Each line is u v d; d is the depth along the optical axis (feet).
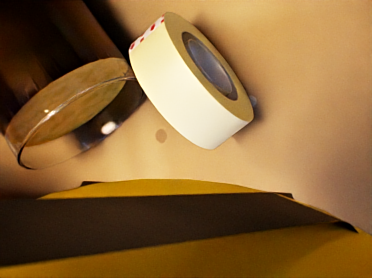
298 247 0.166
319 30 0.721
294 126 0.742
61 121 0.804
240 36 0.766
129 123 0.849
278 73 0.747
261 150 0.763
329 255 0.167
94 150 0.879
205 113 0.626
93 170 0.882
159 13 0.816
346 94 0.711
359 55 0.702
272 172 0.759
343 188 0.720
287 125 0.746
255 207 0.170
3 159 0.959
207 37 0.787
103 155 0.872
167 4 0.810
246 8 0.760
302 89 0.734
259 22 0.754
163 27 0.637
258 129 0.763
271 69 0.750
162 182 0.206
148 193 0.192
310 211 0.186
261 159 0.764
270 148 0.758
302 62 0.732
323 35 0.719
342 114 0.715
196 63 0.651
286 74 0.742
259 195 0.191
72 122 0.835
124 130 0.853
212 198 0.167
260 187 0.767
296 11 0.732
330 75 0.718
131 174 0.853
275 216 0.165
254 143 0.767
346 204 0.720
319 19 0.720
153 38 0.641
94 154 0.879
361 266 0.169
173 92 0.618
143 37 0.663
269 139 0.758
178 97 0.619
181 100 0.619
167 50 0.619
